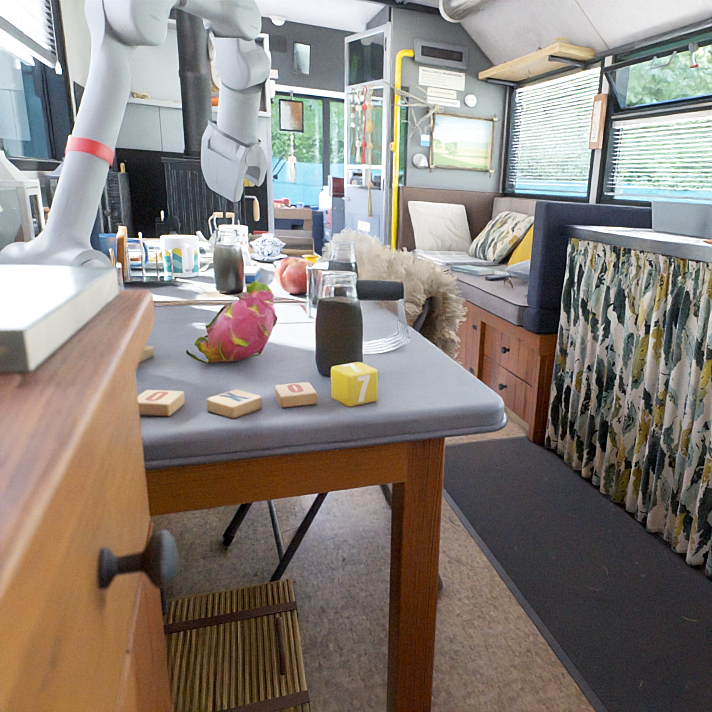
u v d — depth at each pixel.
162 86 3.066
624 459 1.943
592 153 3.209
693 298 1.624
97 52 0.742
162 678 0.544
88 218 0.728
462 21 3.812
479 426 0.718
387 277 1.309
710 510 1.630
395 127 3.812
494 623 1.422
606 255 1.981
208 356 0.787
